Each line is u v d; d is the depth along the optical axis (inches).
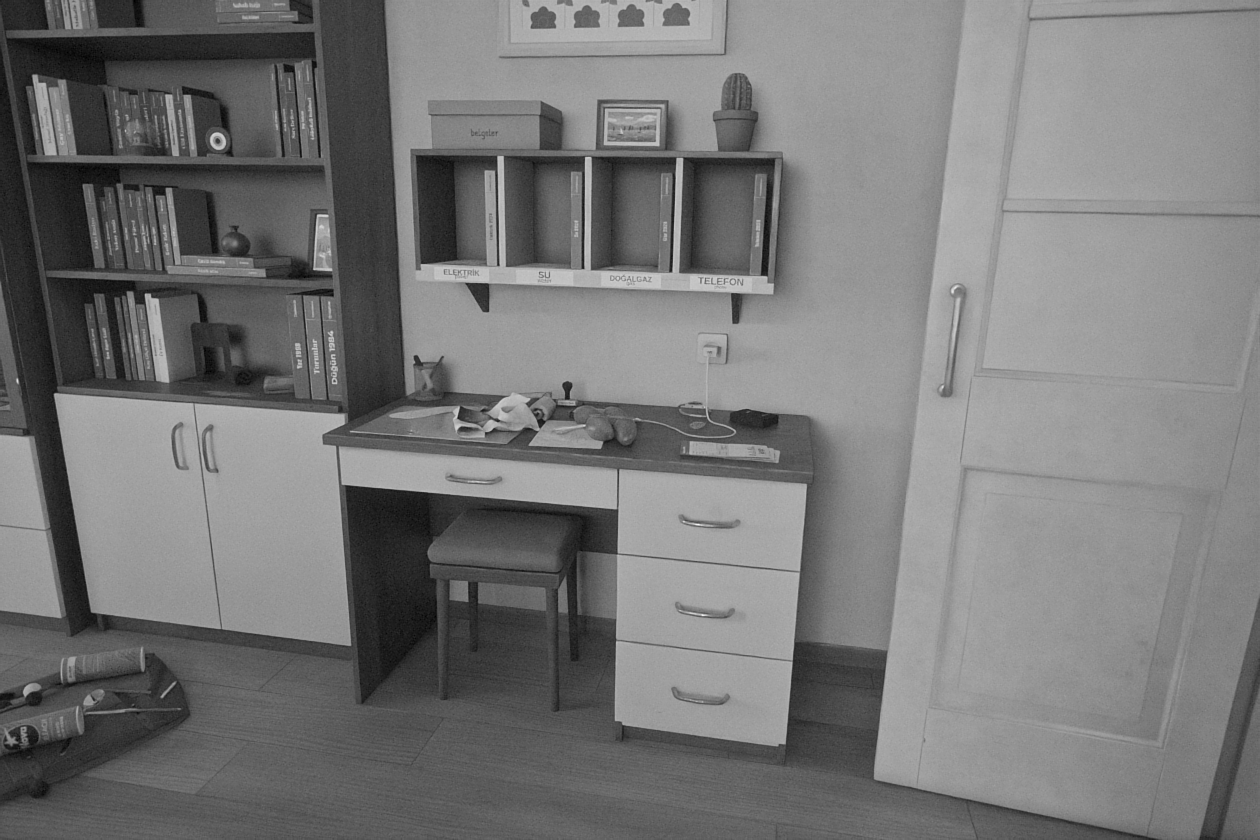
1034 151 57.72
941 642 68.14
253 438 84.03
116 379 91.19
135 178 93.08
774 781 72.80
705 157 72.44
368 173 82.50
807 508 88.59
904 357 82.56
